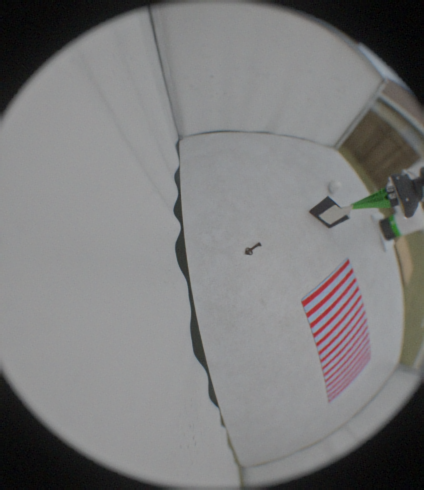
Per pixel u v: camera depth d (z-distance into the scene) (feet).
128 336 0.213
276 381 0.650
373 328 0.663
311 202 1.196
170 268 0.753
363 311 0.759
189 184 1.254
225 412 0.544
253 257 1.011
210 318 0.868
